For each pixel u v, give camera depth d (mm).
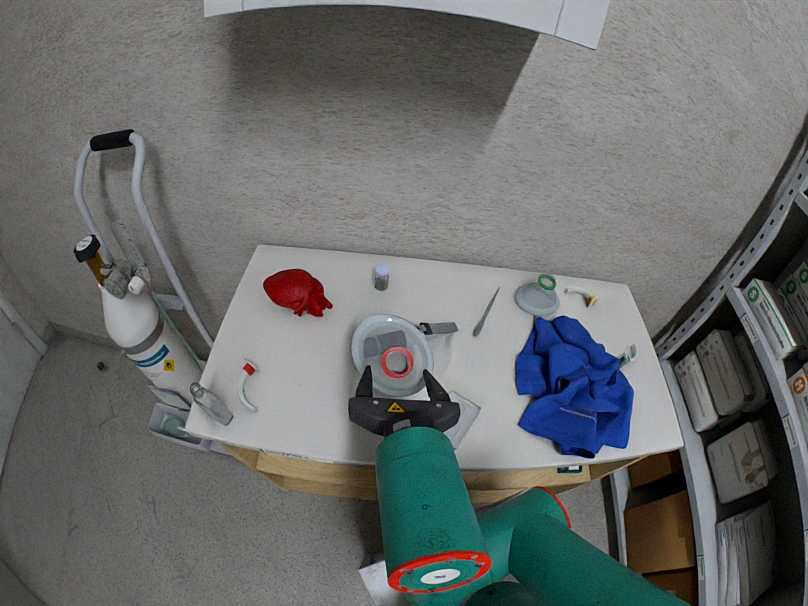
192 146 560
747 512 513
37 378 997
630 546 841
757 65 334
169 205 666
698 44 356
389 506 238
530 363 615
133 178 461
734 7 268
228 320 607
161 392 737
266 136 560
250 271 696
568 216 681
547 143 561
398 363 599
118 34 345
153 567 697
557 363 575
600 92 473
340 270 728
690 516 642
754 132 446
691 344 1072
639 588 156
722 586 414
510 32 418
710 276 789
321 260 741
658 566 667
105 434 975
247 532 901
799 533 372
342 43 440
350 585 841
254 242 758
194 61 430
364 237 745
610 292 789
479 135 561
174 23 366
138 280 475
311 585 819
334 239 751
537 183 627
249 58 444
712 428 789
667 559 646
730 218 628
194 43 404
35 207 611
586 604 168
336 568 876
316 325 629
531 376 600
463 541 197
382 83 494
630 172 584
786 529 439
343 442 492
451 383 584
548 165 595
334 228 727
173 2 335
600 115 506
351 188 651
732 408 653
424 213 694
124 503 822
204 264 815
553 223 697
